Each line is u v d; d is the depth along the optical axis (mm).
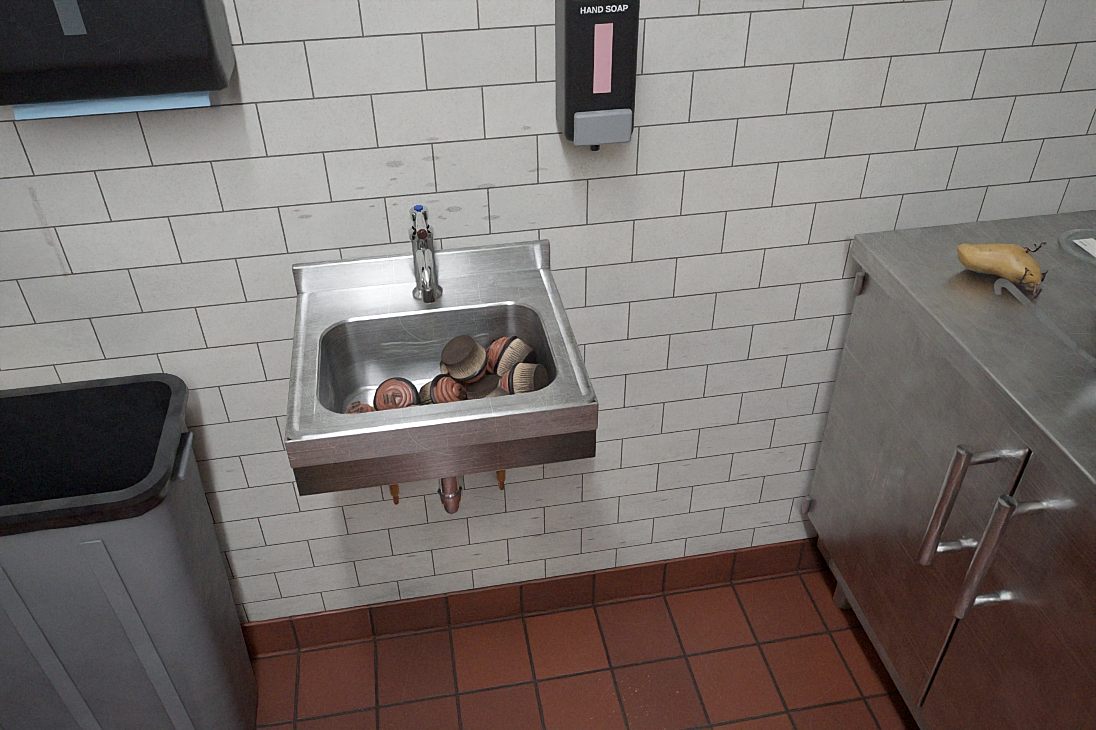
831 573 2010
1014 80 1382
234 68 1164
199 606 1382
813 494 1775
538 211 1368
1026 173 1491
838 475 1654
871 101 1359
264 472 1579
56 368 1380
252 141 1225
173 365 1414
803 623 1901
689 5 1222
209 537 1475
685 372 1617
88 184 1219
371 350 1336
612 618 1917
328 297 1352
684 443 1725
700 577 1967
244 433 1519
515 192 1342
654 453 1726
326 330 1283
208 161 1230
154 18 990
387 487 1653
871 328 1470
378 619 1855
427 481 1662
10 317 1315
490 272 1398
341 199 1299
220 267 1328
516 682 1794
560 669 1817
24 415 1360
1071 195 1535
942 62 1342
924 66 1340
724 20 1243
